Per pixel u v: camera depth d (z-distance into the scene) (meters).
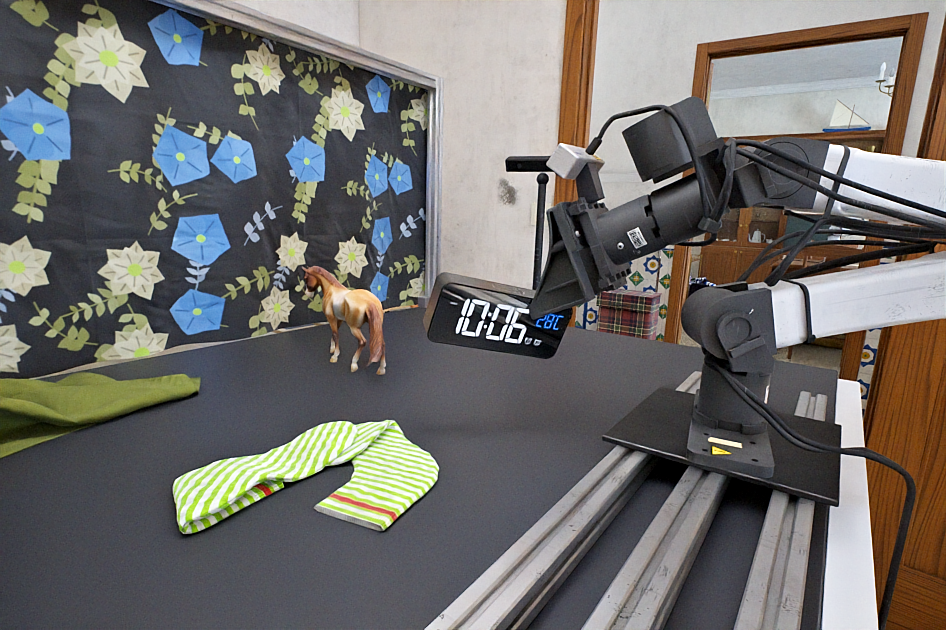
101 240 0.798
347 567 0.370
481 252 2.055
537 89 1.819
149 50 0.805
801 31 2.808
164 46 0.824
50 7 0.709
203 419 0.615
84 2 0.737
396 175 1.297
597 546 0.403
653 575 0.327
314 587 0.349
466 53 1.954
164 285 0.881
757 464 0.446
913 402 1.306
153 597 0.336
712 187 0.482
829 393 0.787
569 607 0.339
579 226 0.541
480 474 0.508
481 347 0.583
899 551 0.465
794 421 0.573
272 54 0.974
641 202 0.505
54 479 0.472
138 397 0.624
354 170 1.161
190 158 0.882
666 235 0.496
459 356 0.920
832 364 4.201
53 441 0.546
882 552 1.392
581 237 0.536
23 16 0.680
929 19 2.530
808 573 0.380
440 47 2.013
